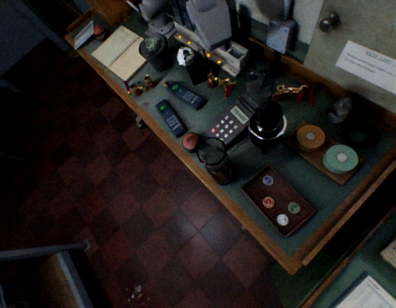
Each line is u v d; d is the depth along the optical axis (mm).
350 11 365
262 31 670
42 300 1321
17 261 1720
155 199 1608
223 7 464
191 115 730
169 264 1415
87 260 1571
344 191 531
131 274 1454
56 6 2293
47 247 1310
